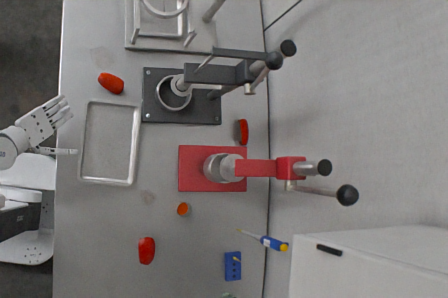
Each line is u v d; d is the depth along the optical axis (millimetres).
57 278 983
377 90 557
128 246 991
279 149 961
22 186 1502
